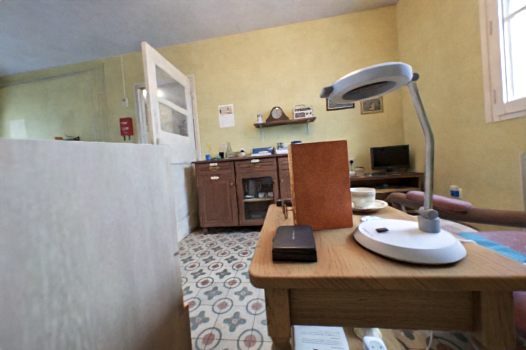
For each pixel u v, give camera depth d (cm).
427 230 34.3
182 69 257.1
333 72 230.9
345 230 44.4
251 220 205.3
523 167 105.8
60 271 35.3
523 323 41.5
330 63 231.1
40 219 33.5
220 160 205.9
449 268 27.3
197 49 253.4
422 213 35.5
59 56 261.5
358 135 229.2
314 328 63.7
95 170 40.7
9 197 30.8
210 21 221.0
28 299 31.8
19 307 31.0
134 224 46.8
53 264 34.5
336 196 45.7
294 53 236.5
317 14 223.9
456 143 156.6
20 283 31.2
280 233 39.5
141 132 268.3
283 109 240.4
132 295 45.4
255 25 233.4
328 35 230.5
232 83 248.3
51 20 201.4
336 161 45.5
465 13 141.0
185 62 256.2
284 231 40.4
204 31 236.5
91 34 225.9
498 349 27.4
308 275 28.5
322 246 37.3
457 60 150.1
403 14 207.7
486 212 45.1
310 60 234.2
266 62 241.5
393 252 30.3
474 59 137.2
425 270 27.3
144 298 47.7
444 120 166.3
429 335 78.8
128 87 268.9
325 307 31.6
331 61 230.9
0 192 30.0
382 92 37.8
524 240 67.2
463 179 152.9
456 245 29.5
